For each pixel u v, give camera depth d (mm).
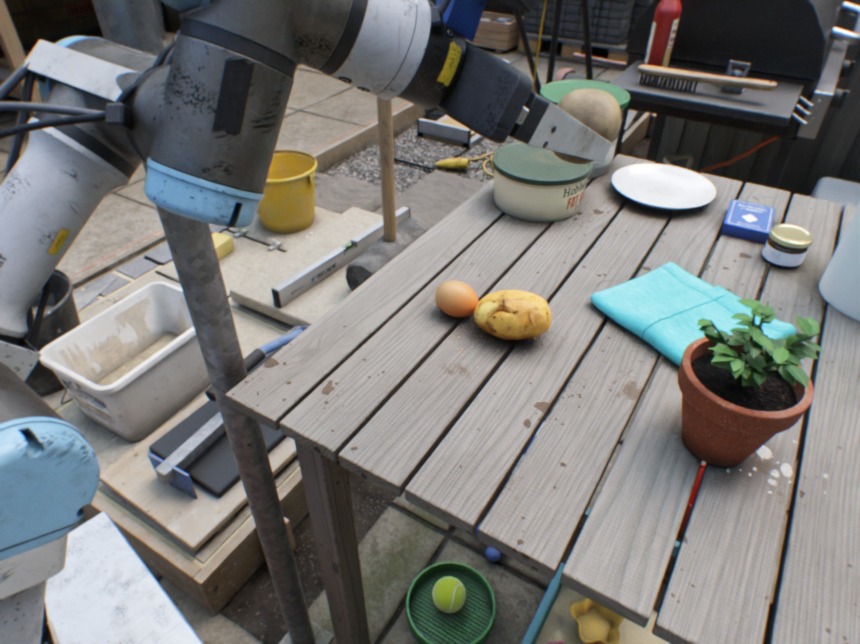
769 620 484
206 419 1351
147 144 334
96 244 2279
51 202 363
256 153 330
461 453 595
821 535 527
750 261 872
